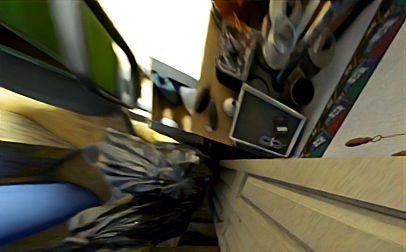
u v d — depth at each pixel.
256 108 0.374
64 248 0.295
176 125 0.631
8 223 0.599
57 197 0.800
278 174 0.282
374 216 0.134
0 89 0.661
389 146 0.215
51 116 0.755
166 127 0.567
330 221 0.163
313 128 0.423
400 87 0.222
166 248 0.808
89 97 0.485
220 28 0.361
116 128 0.862
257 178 0.404
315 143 0.394
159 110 0.597
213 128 0.466
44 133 0.742
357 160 0.147
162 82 0.505
